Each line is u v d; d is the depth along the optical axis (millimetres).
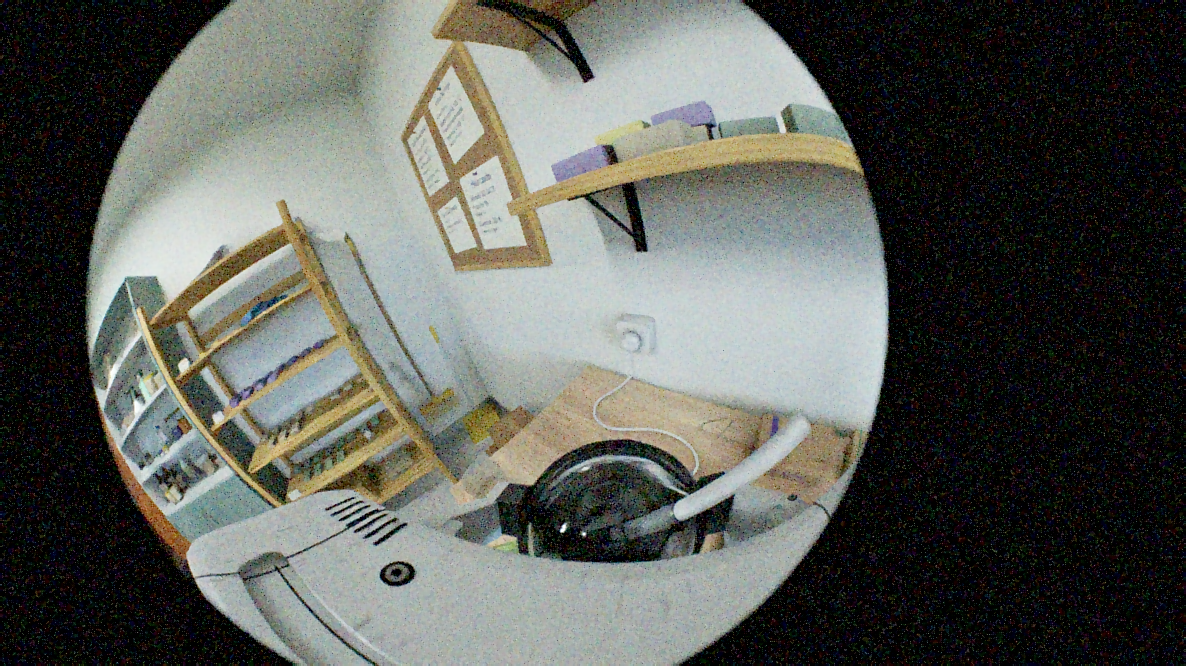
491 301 1007
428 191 930
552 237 571
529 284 744
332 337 1100
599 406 520
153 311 437
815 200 97
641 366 525
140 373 334
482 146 563
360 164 1120
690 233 304
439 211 944
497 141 515
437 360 1541
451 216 887
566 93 329
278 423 1003
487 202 677
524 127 447
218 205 705
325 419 904
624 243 422
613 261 464
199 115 351
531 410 1274
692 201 275
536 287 724
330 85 875
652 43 162
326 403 1050
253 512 628
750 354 276
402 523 51
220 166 654
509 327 994
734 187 207
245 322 648
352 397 1020
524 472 439
